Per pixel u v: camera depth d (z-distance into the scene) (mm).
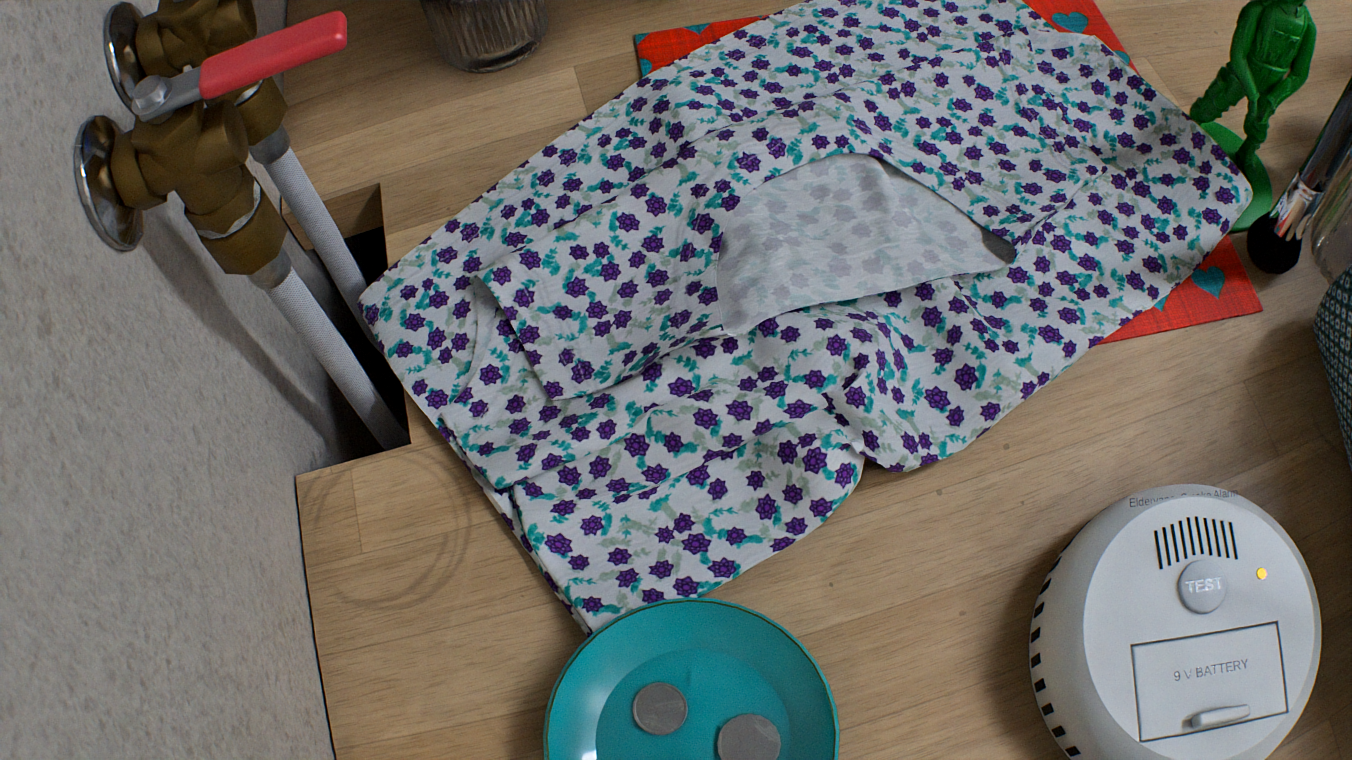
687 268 441
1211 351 417
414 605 390
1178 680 311
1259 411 400
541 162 494
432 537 404
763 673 362
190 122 275
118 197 284
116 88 309
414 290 461
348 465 422
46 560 207
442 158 503
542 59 533
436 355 443
